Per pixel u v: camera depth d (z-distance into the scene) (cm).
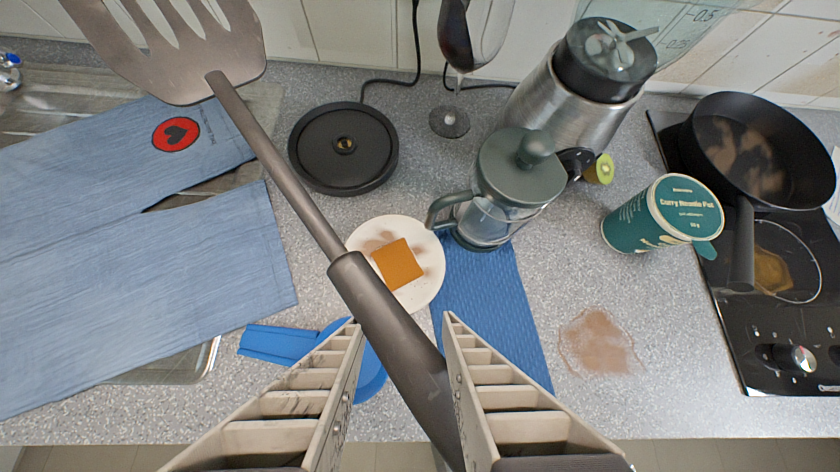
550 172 25.4
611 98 29.9
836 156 53.5
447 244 39.1
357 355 10.1
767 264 43.0
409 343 10.8
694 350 37.8
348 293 10.8
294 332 32.8
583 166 38.0
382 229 38.6
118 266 34.9
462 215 32.7
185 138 42.5
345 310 35.7
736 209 41.7
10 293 33.0
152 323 33.0
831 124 56.9
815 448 118.1
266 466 6.2
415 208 41.8
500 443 6.5
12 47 45.9
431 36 45.6
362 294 10.8
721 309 39.7
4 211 36.3
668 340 37.9
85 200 37.8
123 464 96.8
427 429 10.5
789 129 50.0
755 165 49.6
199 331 32.9
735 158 49.8
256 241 37.4
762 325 39.4
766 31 43.8
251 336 33.1
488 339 35.7
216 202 38.9
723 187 44.1
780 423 35.4
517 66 50.5
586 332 37.4
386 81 49.9
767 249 44.0
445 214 41.9
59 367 30.4
